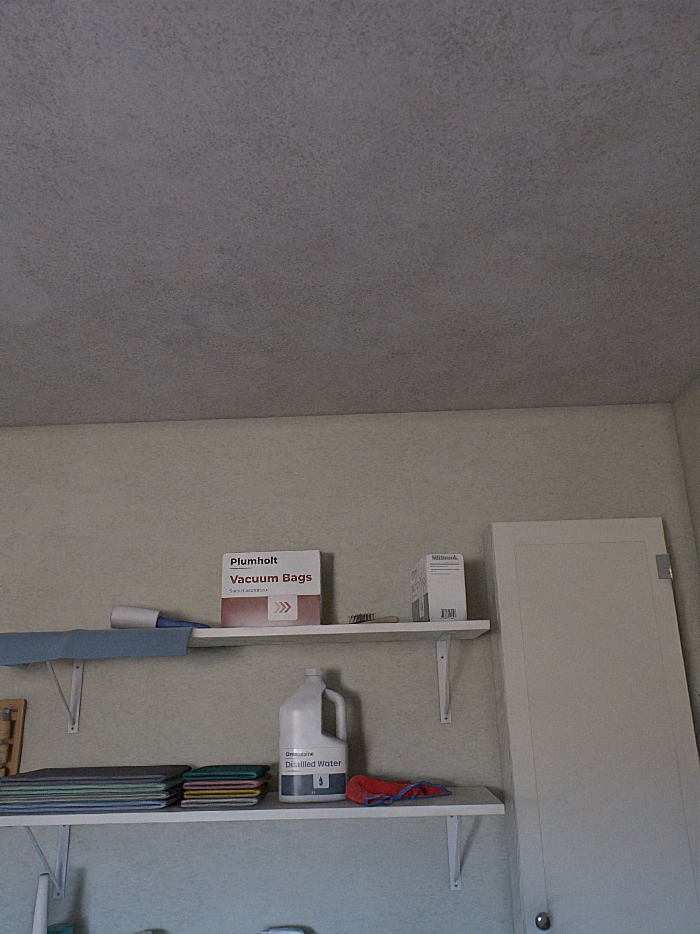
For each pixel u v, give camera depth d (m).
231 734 1.715
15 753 1.703
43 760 1.711
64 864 1.639
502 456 1.899
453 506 1.864
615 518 1.691
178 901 1.614
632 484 1.866
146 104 0.916
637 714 1.559
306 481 1.896
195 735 1.717
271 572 1.701
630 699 1.569
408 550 1.833
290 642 1.711
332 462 1.909
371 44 0.840
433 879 1.611
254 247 1.213
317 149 0.999
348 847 1.635
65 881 1.633
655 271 1.316
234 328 1.477
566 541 1.677
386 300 1.388
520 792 1.522
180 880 1.626
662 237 1.216
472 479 1.883
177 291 1.337
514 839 1.526
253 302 1.382
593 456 1.892
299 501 1.880
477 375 1.728
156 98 0.907
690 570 1.796
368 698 1.730
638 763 1.530
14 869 1.644
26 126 0.945
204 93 0.902
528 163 1.037
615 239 1.218
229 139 0.977
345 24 0.814
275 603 1.679
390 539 1.843
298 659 1.762
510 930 1.577
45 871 1.640
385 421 1.939
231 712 1.730
